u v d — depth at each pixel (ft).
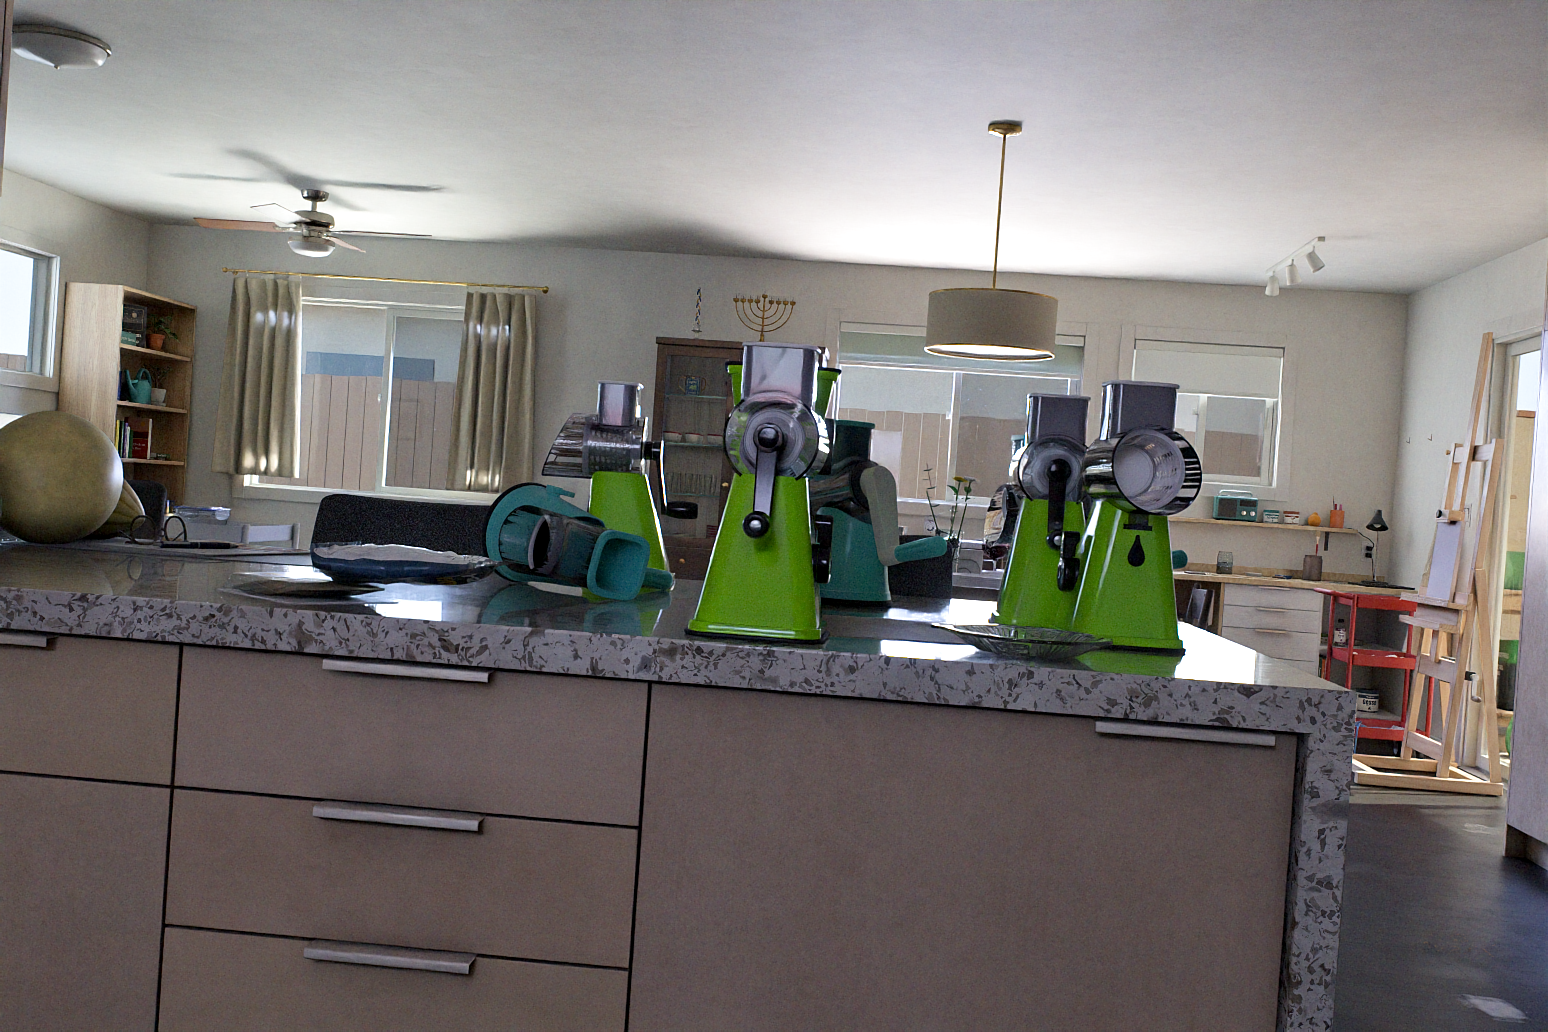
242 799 4.776
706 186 22.309
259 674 4.769
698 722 4.656
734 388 5.736
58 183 25.851
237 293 29.104
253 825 4.773
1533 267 22.177
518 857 4.705
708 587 4.787
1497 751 20.935
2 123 7.642
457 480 28.789
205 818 4.786
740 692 4.645
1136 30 13.901
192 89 18.605
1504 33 13.292
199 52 16.888
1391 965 12.234
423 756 4.727
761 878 4.643
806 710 4.629
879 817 4.612
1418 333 27.013
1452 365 25.207
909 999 4.608
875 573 6.682
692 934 4.662
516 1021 4.708
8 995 4.843
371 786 4.742
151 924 4.803
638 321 28.859
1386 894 14.681
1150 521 5.336
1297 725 4.432
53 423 6.916
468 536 8.570
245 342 29.283
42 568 5.588
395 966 4.665
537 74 16.824
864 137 18.666
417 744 4.729
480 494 29.308
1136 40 14.189
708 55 15.638
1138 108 16.506
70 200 26.815
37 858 4.832
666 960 4.669
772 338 28.652
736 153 20.024
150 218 28.974
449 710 4.720
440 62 16.610
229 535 15.708
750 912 4.647
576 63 16.277
